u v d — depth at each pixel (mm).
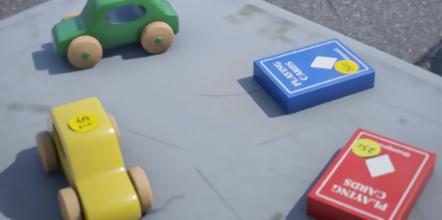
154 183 550
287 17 776
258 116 623
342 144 587
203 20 773
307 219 514
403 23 2228
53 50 723
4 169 565
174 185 547
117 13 715
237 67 692
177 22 720
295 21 769
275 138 596
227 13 786
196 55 712
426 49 2091
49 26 766
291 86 629
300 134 600
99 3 685
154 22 705
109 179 504
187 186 546
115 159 511
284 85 631
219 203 530
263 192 539
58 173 560
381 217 488
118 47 727
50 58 710
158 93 655
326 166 564
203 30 755
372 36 2162
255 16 779
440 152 576
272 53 713
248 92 655
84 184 499
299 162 569
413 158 542
